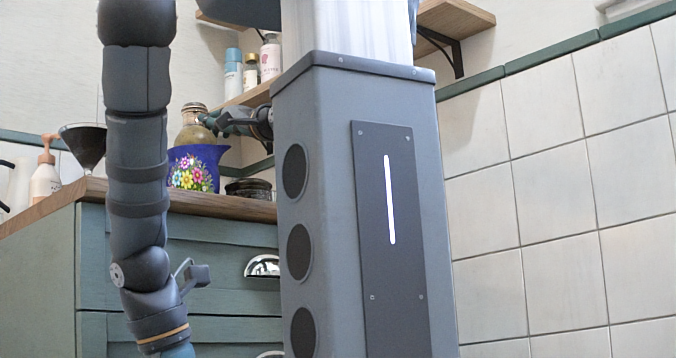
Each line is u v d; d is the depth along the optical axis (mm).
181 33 1897
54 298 1076
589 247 1200
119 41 689
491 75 1383
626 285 1143
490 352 1315
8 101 1535
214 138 1370
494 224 1345
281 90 747
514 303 1293
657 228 1116
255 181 1395
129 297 763
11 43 1565
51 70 1623
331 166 674
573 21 1278
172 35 715
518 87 1341
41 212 1150
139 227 744
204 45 1941
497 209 1345
